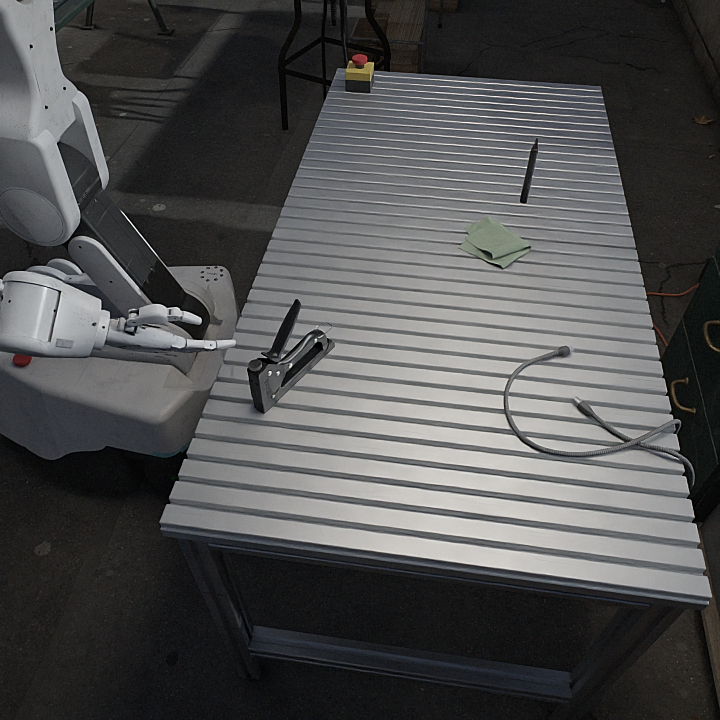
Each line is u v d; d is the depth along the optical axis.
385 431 0.992
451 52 3.630
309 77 2.773
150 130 3.032
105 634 1.493
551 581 0.847
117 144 2.946
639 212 2.616
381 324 1.148
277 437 0.983
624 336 1.131
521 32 3.823
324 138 1.577
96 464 1.621
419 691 1.416
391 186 1.439
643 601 0.847
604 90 3.331
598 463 0.963
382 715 1.384
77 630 1.499
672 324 2.186
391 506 0.916
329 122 1.630
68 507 1.711
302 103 3.217
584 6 4.104
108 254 1.380
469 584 0.906
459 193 1.423
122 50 3.622
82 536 1.656
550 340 1.124
